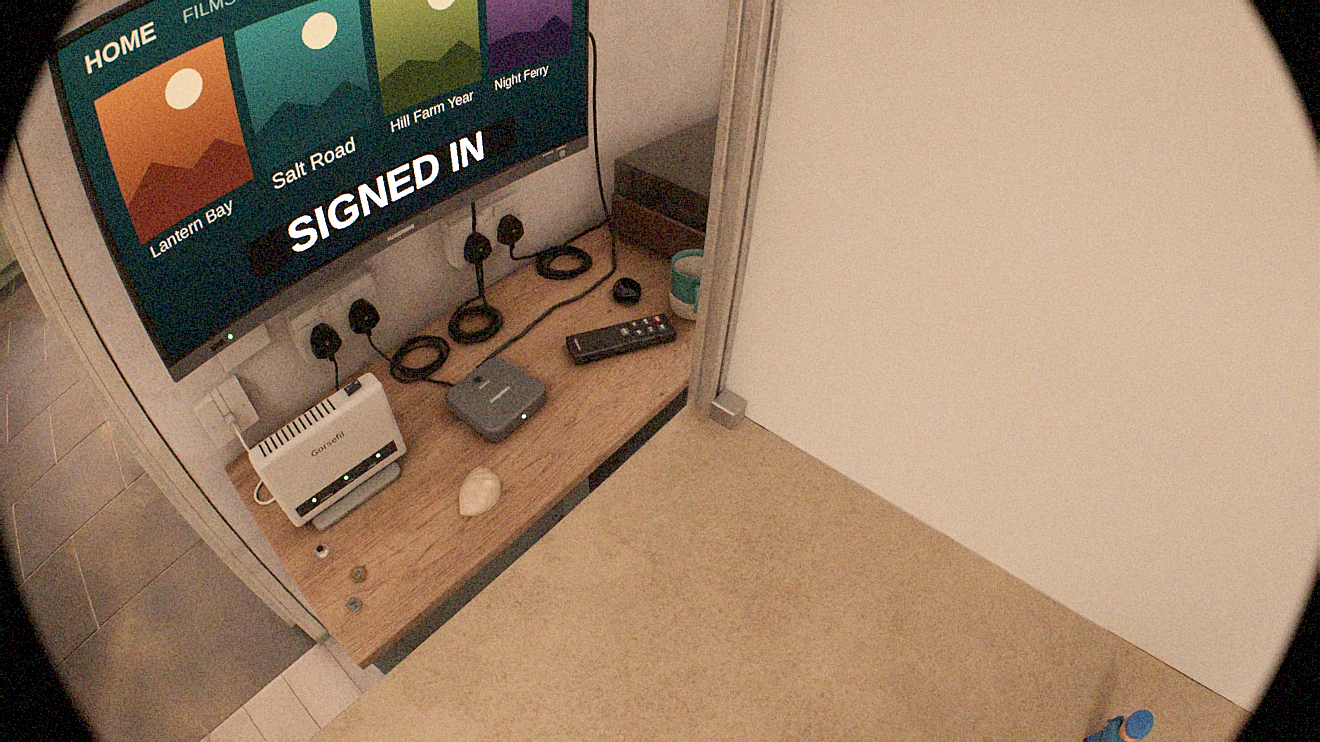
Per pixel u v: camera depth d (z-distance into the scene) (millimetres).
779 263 541
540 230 1159
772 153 482
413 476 787
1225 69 211
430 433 843
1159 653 439
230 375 730
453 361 949
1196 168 260
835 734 431
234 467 758
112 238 418
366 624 624
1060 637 482
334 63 553
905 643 492
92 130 347
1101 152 306
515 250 1130
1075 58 284
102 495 1282
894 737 426
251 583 994
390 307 945
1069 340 390
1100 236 336
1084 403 404
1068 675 449
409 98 662
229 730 921
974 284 425
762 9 381
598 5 962
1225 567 350
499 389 875
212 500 774
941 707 443
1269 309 256
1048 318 395
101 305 507
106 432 1455
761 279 565
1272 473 291
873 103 401
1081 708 420
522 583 526
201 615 1112
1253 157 224
